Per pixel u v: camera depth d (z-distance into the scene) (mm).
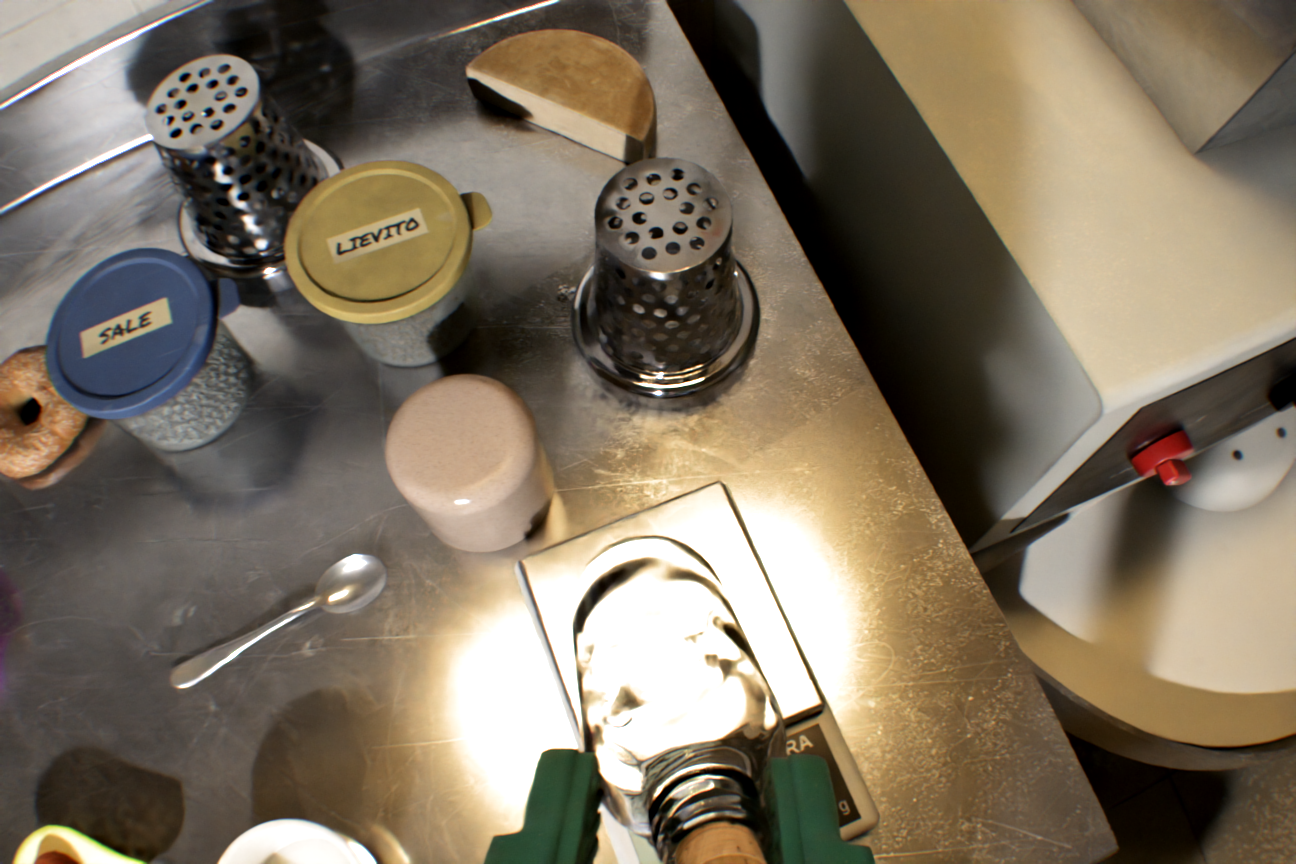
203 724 517
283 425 584
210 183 545
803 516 558
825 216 697
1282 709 738
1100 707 746
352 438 580
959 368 582
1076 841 488
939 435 646
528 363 598
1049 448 515
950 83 525
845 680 522
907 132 537
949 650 527
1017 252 483
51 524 562
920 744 509
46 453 563
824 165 665
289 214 590
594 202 643
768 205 640
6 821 491
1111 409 457
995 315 519
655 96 676
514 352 601
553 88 642
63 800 498
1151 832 1294
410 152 661
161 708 520
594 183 649
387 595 544
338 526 559
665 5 709
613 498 564
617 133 632
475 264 626
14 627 537
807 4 596
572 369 596
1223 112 466
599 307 546
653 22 703
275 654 532
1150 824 1299
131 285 531
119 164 665
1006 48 535
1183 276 477
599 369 571
